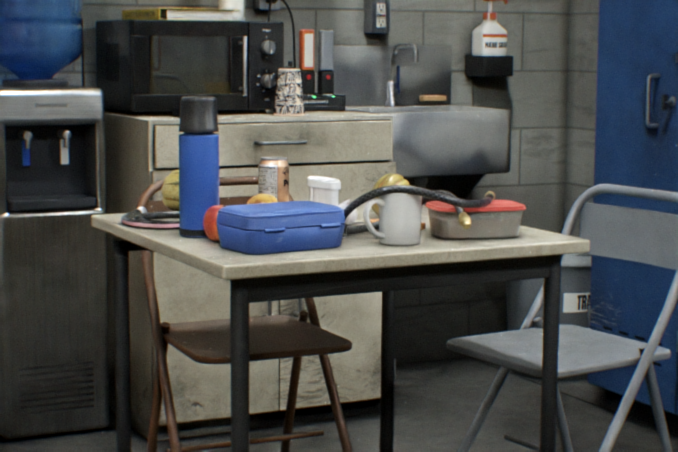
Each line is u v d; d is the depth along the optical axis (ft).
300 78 12.931
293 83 12.863
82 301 12.700
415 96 15.427
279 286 7.836
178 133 12.243
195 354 9.564
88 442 12.633
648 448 12.570
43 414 12.658
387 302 10.626
